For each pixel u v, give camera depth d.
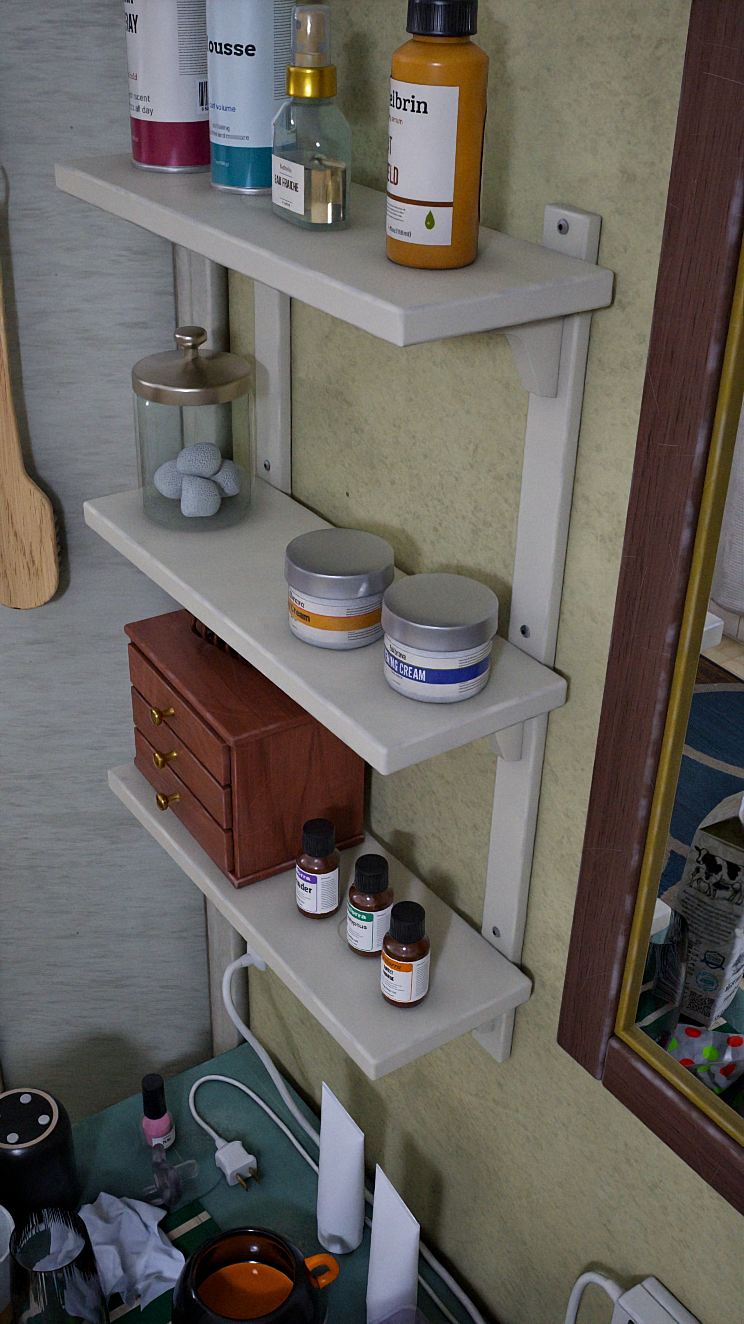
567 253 0.682
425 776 0.962
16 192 1.006
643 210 0.648
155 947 1.397
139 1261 1.113
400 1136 1.164
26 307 1.051
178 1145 1.232
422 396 0.837
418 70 0.603
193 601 0.859
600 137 0.657
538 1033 0.935
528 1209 1.017
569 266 0.661
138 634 1.013
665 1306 0.879
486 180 0.733
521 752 0.837
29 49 0.955
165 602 1.192
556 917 0.878
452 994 0.886
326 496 0.965
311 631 0.796
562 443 0.726
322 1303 1.101
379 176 0.809
